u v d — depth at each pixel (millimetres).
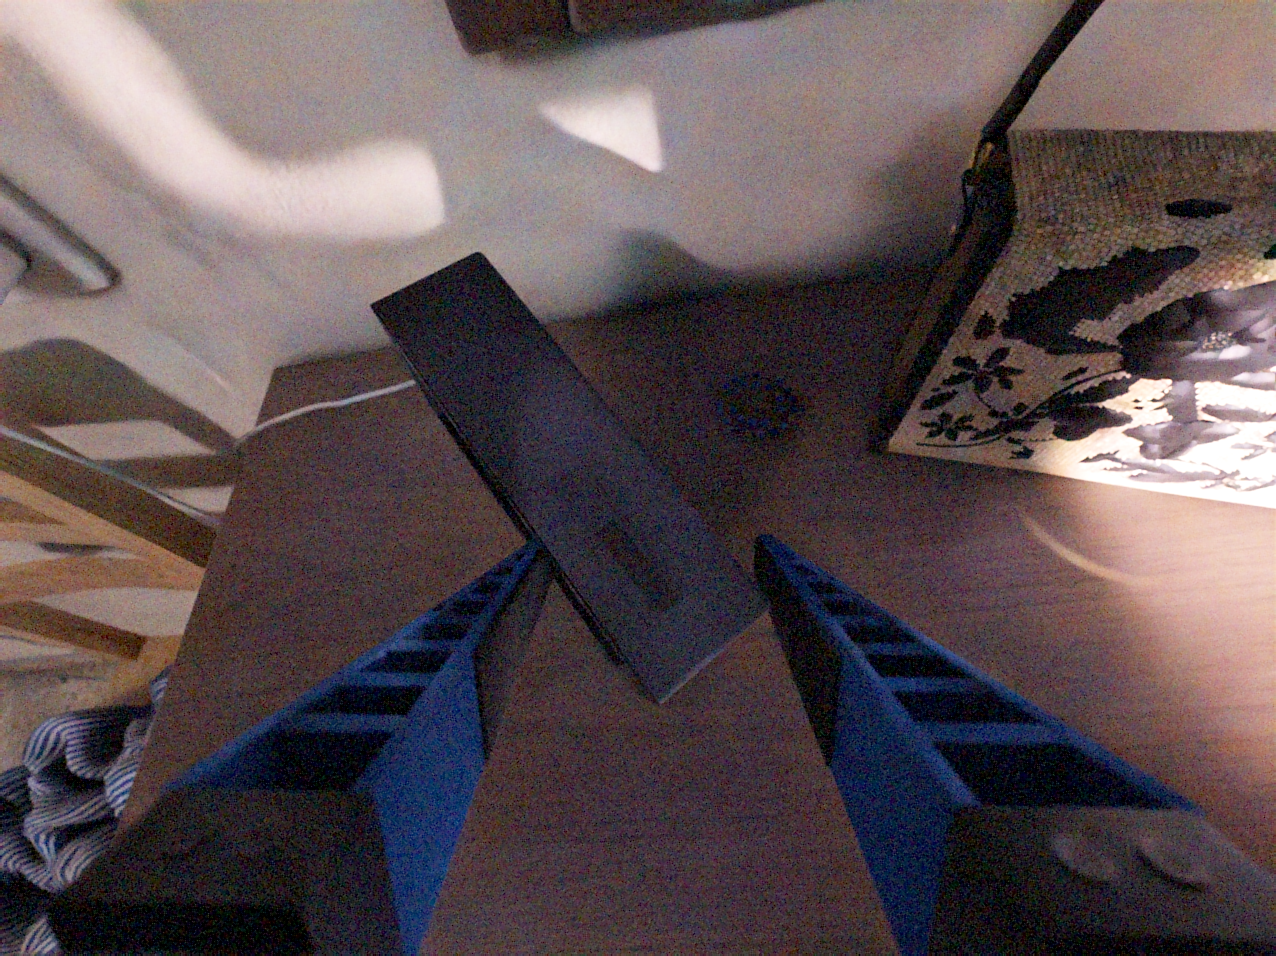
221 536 311
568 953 196
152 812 55
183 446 483
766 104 255
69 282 307
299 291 336
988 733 65
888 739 68
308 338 373
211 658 275
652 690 121
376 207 289
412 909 66
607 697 237
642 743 226
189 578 467
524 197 290
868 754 75
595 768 224
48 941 491
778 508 268
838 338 314
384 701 79
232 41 220
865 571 246
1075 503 247
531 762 229
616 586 129
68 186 268
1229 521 233
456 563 280
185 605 916
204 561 449
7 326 346
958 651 225
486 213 297
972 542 246
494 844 216
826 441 282
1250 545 228
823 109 259
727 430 295
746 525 266
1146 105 267
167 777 249
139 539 401
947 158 286
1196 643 213
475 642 91
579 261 330
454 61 231
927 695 74
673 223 310
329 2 211
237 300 339
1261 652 209
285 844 51
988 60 245
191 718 261
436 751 73
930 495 259
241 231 297
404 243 310
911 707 75
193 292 332
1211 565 226
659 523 135
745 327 328
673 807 213
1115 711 207
